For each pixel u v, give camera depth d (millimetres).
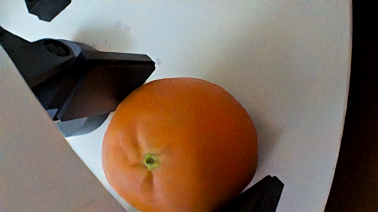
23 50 65
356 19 201
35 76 61
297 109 119
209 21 133
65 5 161
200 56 134
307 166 117
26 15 178
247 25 127
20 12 181
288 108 121
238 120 92
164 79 105
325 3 114
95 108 104
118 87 104
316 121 116
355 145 174
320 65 116
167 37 140
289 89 121
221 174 84
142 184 86
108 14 153
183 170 83
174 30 139
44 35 170
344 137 210
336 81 113
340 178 195
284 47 121
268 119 124
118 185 92
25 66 61
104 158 96
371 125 147
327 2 114
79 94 88
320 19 115
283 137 121
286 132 121
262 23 125
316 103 117
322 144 115
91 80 86
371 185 126
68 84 82
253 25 126
